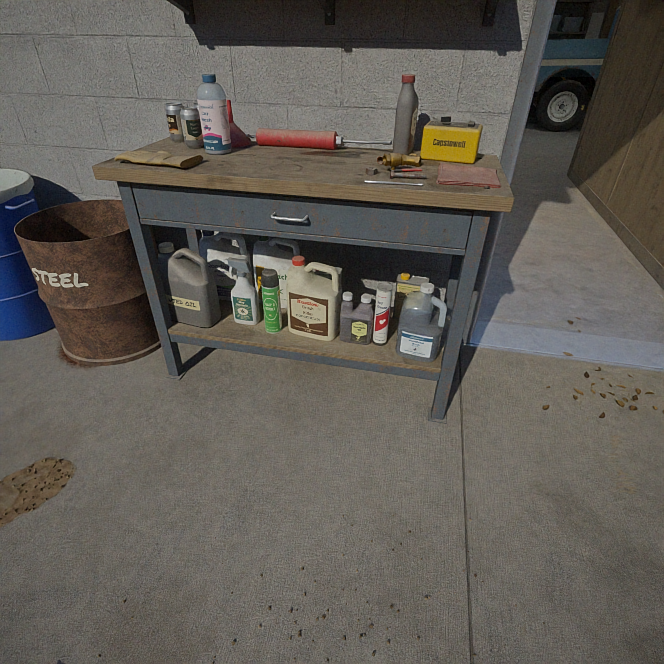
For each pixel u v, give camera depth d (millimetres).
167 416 1604
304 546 1204
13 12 1618
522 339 2018
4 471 1399
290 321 1604
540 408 1655
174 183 1247
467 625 1047
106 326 1746
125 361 1855
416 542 1216
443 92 1461
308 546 1204
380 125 1561
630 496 1343
